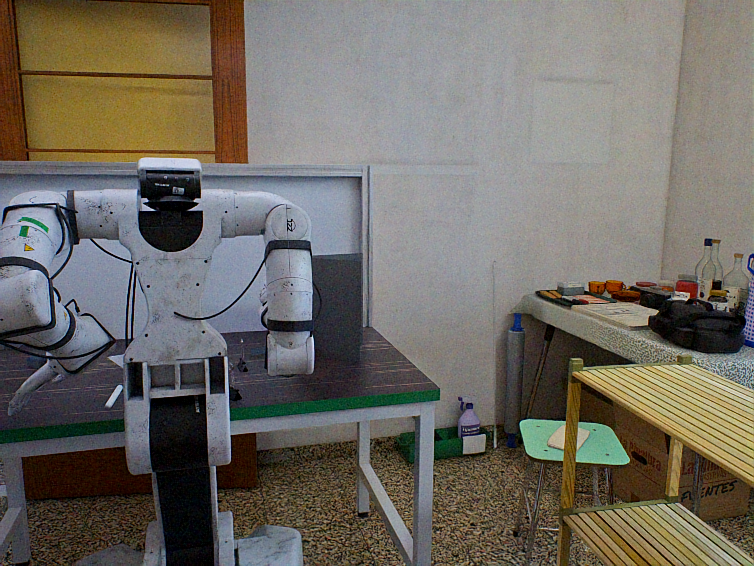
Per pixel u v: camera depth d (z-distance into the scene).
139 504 2.427
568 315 2.524
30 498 2.443
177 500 1.329
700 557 1.368
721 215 2.757
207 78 2.254
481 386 2.979
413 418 2.890
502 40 2.706
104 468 2.459
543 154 2.853
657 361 2.031
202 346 1.226
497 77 2.730
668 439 2.601
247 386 1.603
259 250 2.116
